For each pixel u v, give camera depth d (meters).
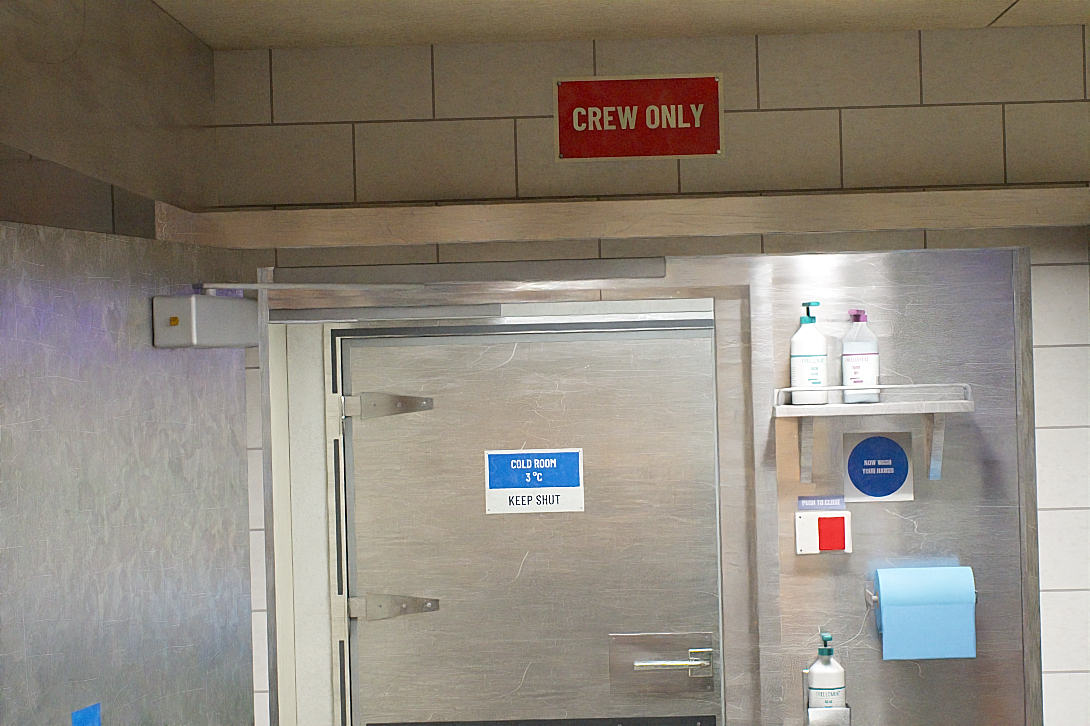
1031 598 3.352
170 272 2.951
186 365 2.997
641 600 7.275
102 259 2.740
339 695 7.278
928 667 5.562
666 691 7.271
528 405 7.281
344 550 7.277
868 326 5.564
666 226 3.231
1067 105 3.284
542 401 7.280
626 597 7.276
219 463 3.107
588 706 7.278
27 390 2.529
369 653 7.290
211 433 3.080
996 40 3.285
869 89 3.288
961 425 5.560
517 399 7.281
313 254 3.303
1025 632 5.557
